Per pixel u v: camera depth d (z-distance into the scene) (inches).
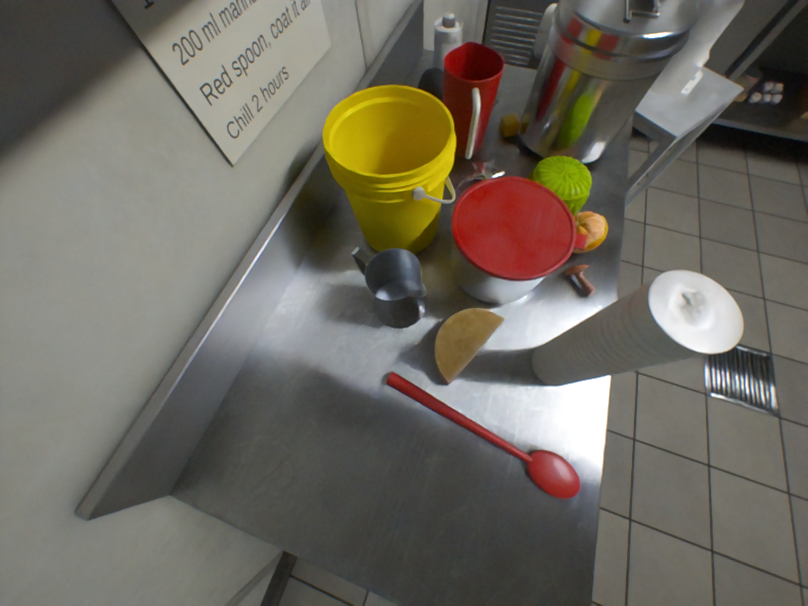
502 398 16.67
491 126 25.50
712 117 41.27
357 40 20.46
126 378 12.14
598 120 19.52
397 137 17.93
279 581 40.54
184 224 12.53
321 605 39.90
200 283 14.17
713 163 70.59
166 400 13.18
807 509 43.43
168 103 10.61
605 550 41.84
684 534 42.45
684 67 35.08
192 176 12.24
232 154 13.52
